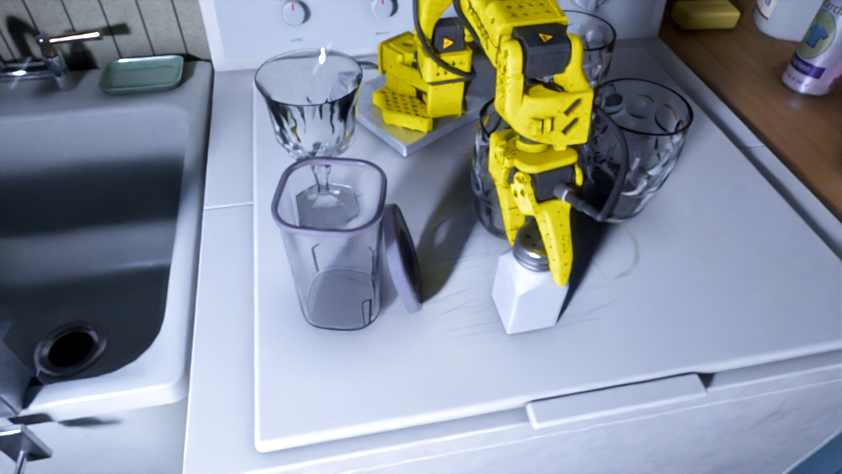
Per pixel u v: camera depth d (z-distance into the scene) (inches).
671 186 24.69
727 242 22.47
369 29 31.63
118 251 40.01
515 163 15.73
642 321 19.79
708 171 25.44
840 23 29.05
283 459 16.87
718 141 26.98
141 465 27.83
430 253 21.74
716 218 23.39
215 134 27.54
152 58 35.29
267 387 17.77
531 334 19.33
